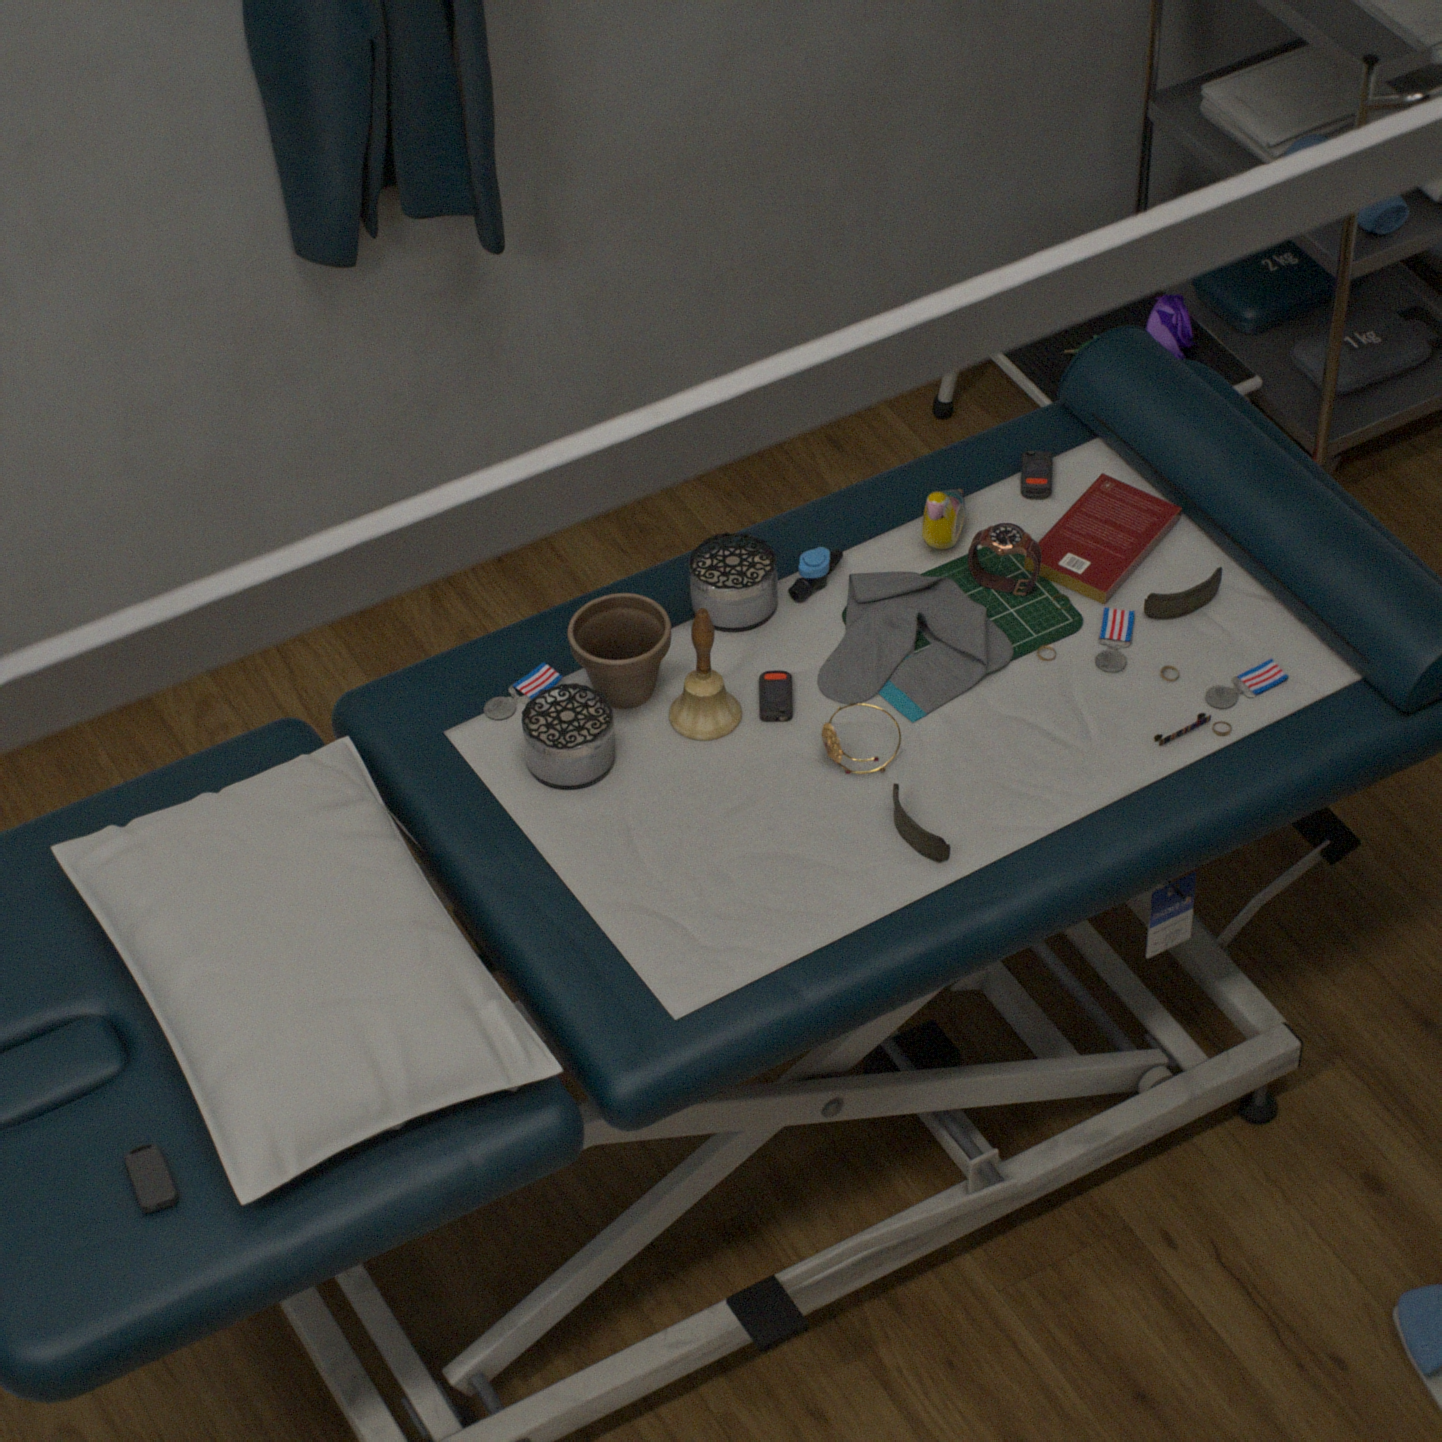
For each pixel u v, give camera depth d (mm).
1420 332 5204
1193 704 3795
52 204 4333
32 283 4393
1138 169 5143
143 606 1654
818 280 5132
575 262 4855
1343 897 4547
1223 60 5290
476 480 1713
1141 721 3778
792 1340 4072
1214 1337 4058
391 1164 3377
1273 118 4971
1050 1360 4042
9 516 4612
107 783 4763
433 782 3749
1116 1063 4153
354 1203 3346
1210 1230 4168
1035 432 4138
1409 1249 4140
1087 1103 4313
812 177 4992
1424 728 3782
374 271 4675
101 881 3555
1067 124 5199
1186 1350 4046
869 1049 3918
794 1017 3508
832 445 5232
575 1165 4267
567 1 4556
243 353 4646
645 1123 3470
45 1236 3324
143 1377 4061
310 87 4359
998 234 5273
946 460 4107
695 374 5121
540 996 3542
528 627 3920
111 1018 3532
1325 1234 4159
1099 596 3908
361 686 3866
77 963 3575
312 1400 4032
